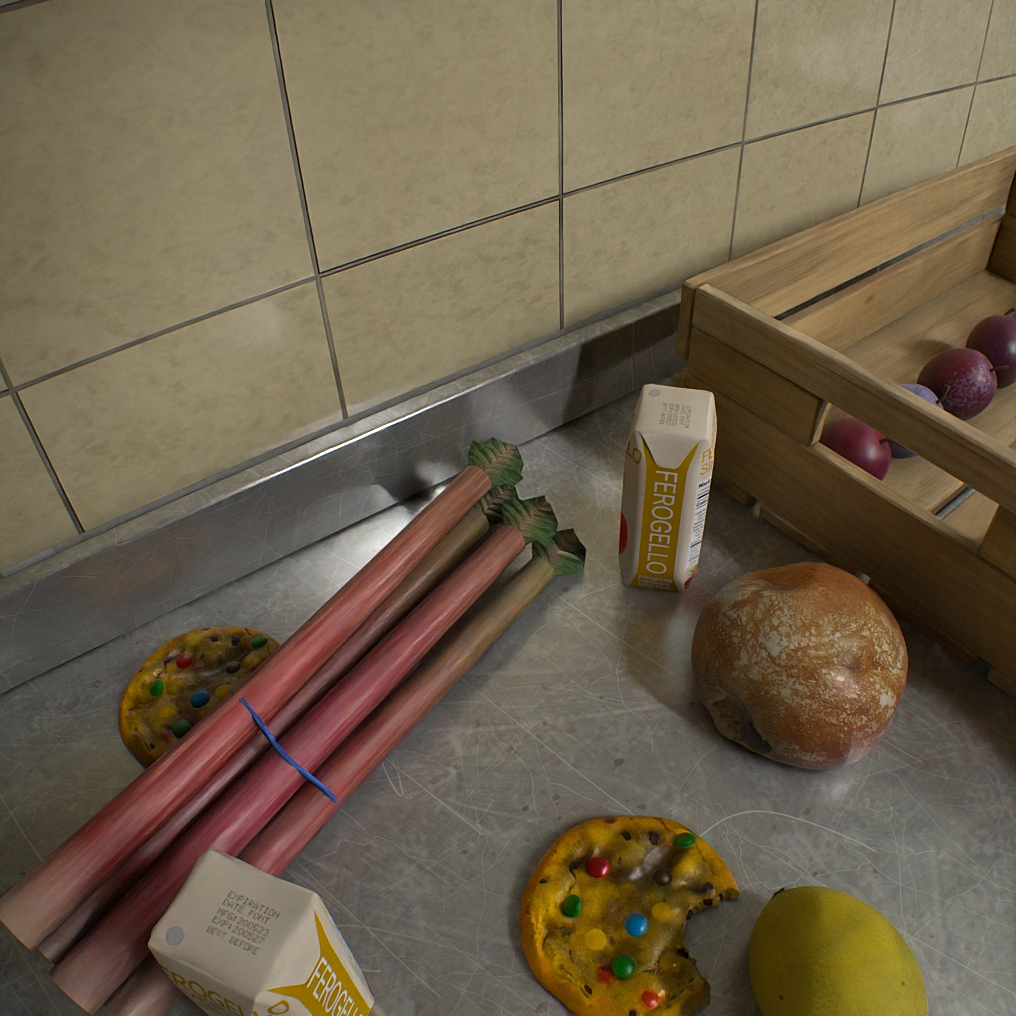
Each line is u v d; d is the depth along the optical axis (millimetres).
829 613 358
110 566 410
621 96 458
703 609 406
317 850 350
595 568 467
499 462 447
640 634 432
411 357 474
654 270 553
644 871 332
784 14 494
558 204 476
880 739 362
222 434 428
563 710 400
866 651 351
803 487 452
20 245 319
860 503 423
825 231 506
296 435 456
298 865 345
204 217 361
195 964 218
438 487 520
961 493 503
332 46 351
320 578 467
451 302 470
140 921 285
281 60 342
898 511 405
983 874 329
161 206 347
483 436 520
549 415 545
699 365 477
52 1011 296
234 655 420
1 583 387
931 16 578
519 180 451
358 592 376
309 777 338
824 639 352
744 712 373
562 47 419
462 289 469
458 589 401
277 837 330
